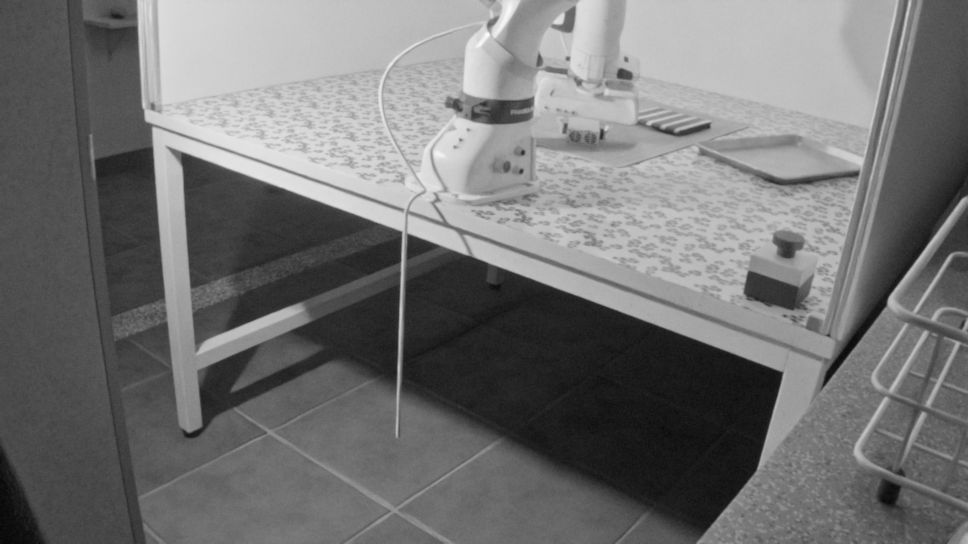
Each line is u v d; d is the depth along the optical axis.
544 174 1.428
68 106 0.811
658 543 1.785
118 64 3.605
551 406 2.264
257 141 1.496
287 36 1.915
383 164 1.415
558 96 1.598
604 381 2.402
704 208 1.331
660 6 2.287
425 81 2.081
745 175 1.530
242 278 2.844
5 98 0.755
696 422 2.236
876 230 0.909
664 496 1.941
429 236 1.297
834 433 0.551
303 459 1.969
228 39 1.787
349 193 1.380
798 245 0.993
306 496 1.847
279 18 1.879
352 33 2.074
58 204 0.837
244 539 1.700
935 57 0.928
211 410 2.118
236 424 2.072
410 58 2.274
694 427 2.213
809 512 0.472
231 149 1.528
